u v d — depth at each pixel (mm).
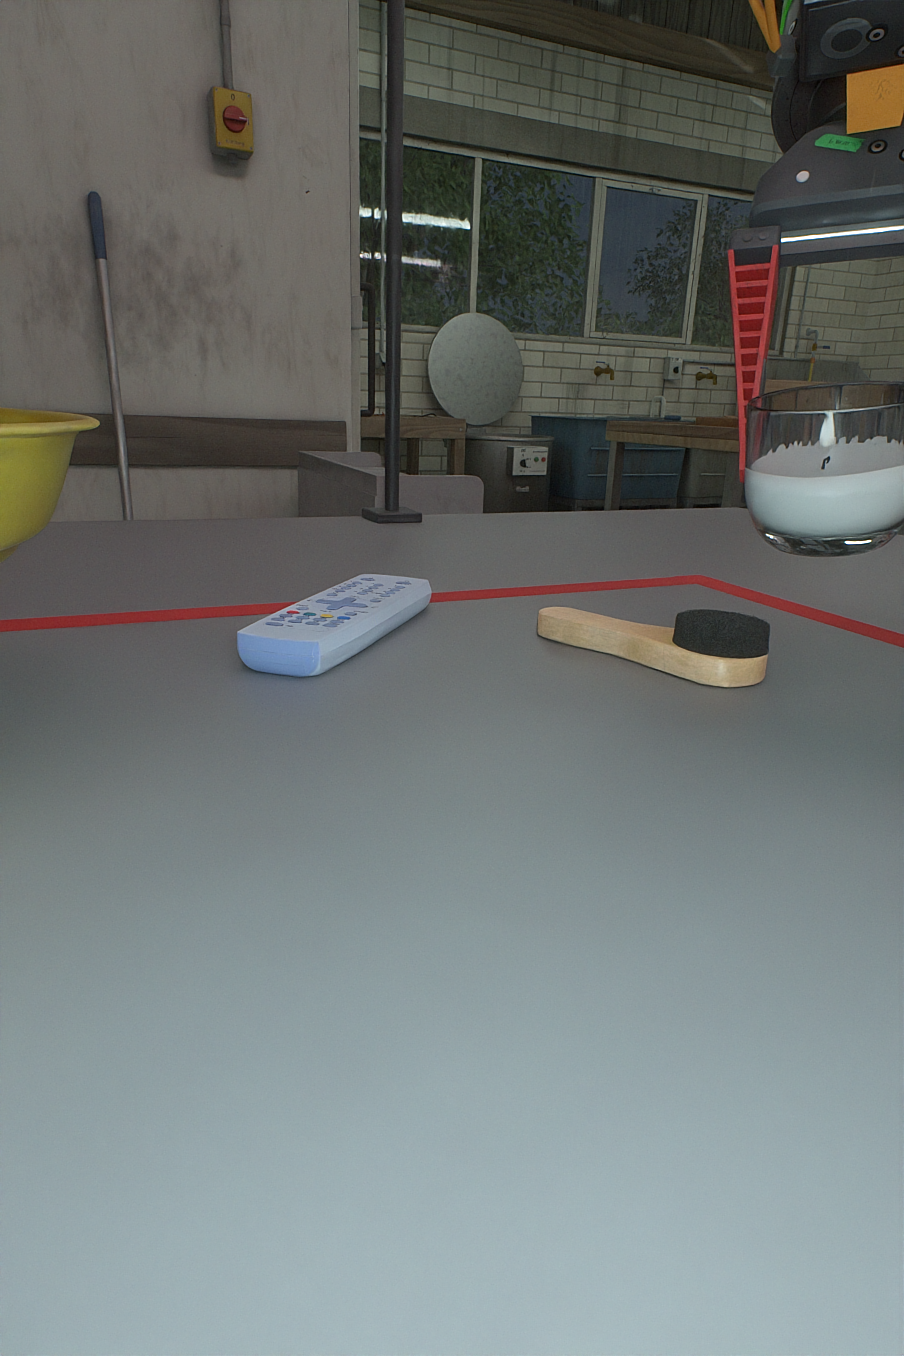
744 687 468
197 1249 152
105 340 2000
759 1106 187
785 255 440
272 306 2186
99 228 1955
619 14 4541
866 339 5826
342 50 2086
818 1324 144
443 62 4230
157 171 2000
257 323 2183
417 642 532
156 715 397
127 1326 140
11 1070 190
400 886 265
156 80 1950
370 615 507
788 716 426
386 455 1039
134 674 453
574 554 868
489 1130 178
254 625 472
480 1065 195
